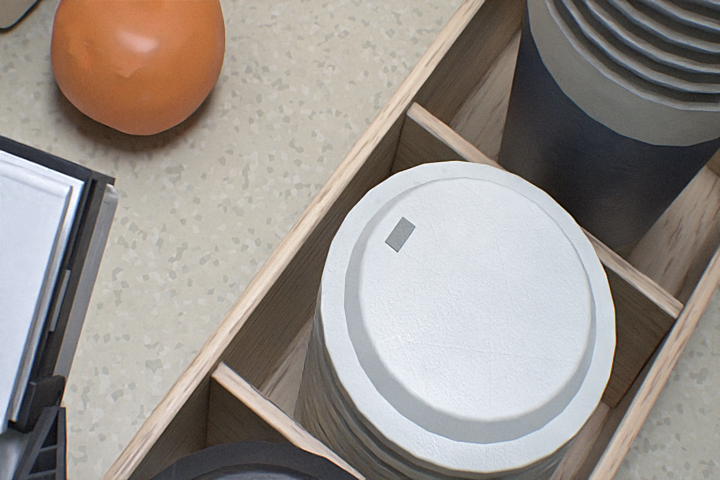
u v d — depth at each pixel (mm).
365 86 567
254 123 552
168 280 517
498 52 569
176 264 520
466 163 437
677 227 547
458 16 482
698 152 442
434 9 589
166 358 503
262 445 387
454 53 489
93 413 490
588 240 431
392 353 396
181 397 407
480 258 413
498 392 395
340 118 558
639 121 422
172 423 407
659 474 508
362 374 399
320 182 544
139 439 399
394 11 586
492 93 564
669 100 406
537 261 415
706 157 454
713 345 535
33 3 558
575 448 500
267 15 576
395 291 405
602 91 418
